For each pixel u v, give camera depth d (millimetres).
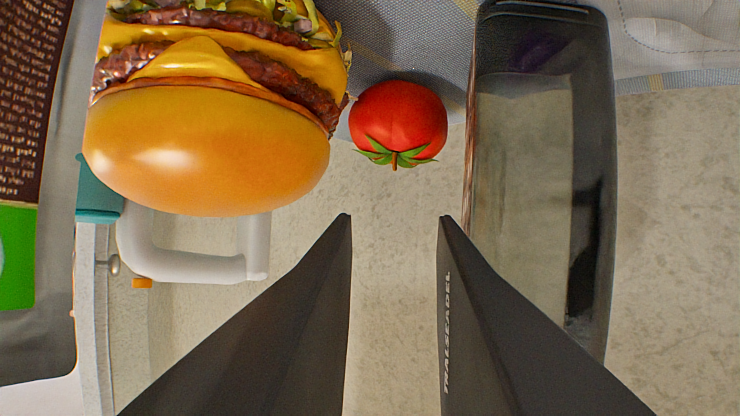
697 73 133
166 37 89
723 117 157
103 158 101
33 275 58
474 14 127
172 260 291
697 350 174
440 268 85
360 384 365
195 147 101
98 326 959
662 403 186
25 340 57
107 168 104
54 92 54
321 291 60
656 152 187
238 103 101
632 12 105
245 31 97
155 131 94
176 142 98
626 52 132
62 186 62
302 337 51
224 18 92
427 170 307
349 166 375
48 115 54
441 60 166
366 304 358
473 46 130
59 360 64
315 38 121
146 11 85
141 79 91
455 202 288
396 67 176
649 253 193
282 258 465
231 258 340
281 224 467
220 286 614
